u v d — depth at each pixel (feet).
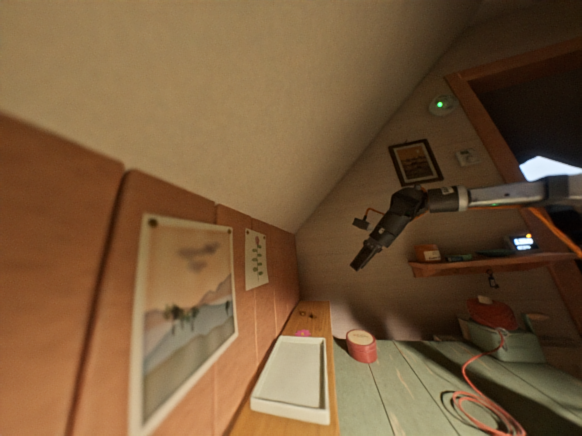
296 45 0.531
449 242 1.970
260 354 0.935
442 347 1.341
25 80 0.218
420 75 2.284
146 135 0.387
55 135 0.272
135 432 0.300
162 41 0.302
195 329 0.514
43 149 0.256
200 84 0.405
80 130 0.294
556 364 1.222
